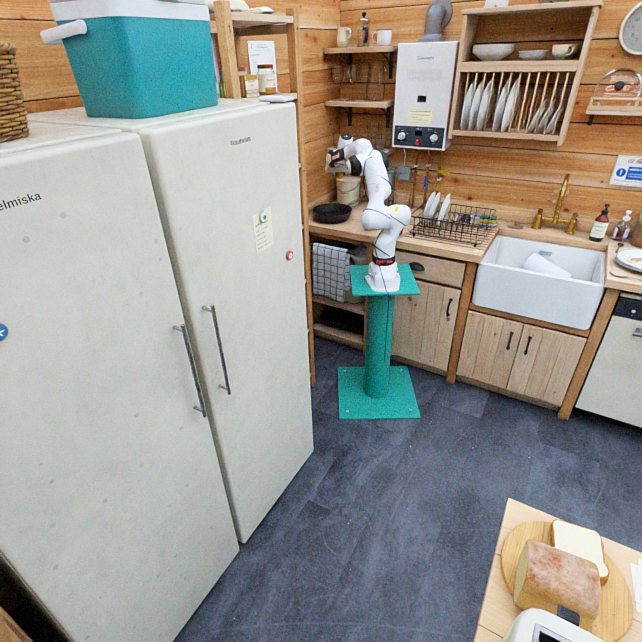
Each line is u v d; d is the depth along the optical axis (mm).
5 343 788
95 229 883
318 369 2901
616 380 2195
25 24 1226
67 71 1353
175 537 1396
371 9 2472
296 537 1906
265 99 1348
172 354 1169
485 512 1981
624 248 2232
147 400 1133
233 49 1453
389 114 2696
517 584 855
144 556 1285
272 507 2035
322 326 3168
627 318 2028
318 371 2883
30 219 771
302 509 2021
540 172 2432
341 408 2562
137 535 1234
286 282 1589
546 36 2132
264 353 1582
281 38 2176
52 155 776
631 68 2029
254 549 1866
